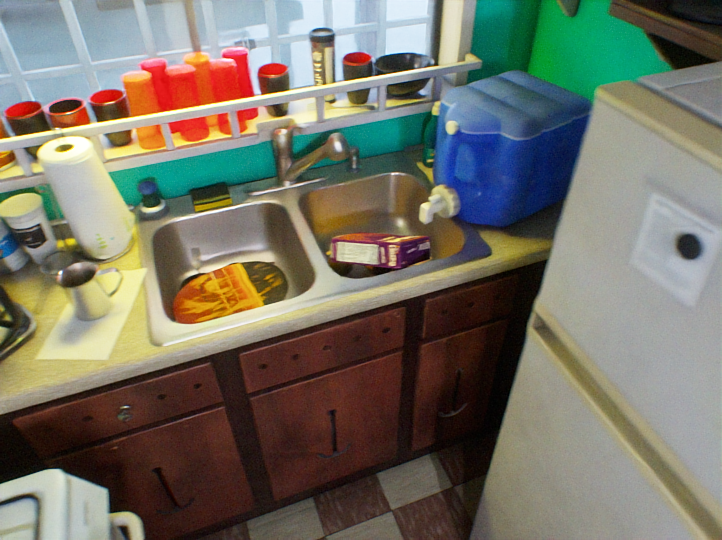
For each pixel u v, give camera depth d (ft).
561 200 5.055
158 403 4.131
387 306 4.467
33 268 4.452
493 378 5.713
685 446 2.297
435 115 5.197
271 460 5.177
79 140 4.112
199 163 5.060
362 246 4.533
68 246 4.514
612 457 2.790
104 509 3.338
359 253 4.560
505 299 4.897
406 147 5.769
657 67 4.230
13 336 3.802
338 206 5.454
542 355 3.179
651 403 2.425
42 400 3.609
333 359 4.554
